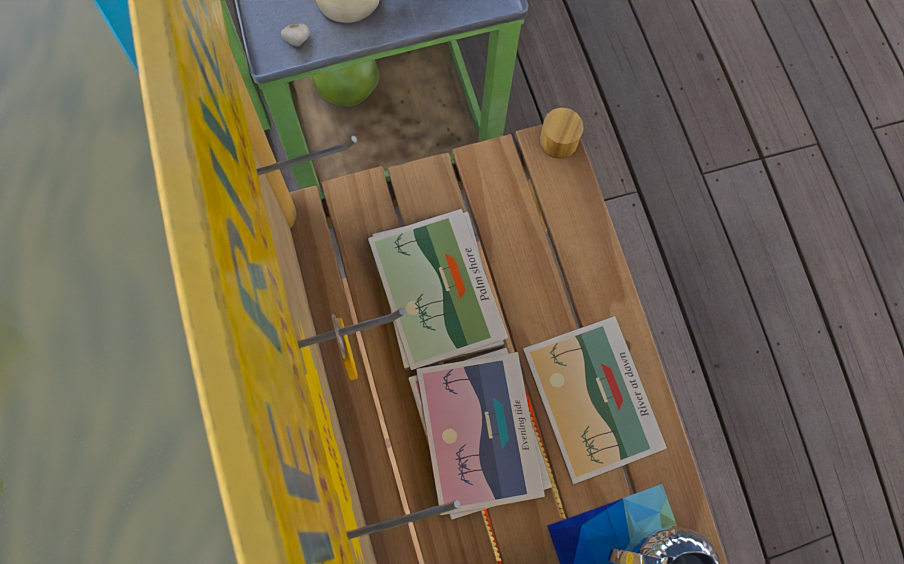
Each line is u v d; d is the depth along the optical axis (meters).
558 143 0.937
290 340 0.377
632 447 0.878
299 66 1.467
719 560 0.768
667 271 2.255
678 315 2.203
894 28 2.483
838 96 2.401
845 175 2.327
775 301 2.217
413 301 0.907
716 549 0.849
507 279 0.930
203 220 0.245
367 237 0.941
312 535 0.273
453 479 0.854
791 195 2.308
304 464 0.306
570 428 0.883
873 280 2.240
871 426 2.123
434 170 0.965
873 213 2.296
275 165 0.571
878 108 2.394
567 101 2.377
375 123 2.168
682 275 2.233
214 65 0.355
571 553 0.847
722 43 2.442
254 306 0.291
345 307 0.919
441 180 0.962
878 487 2.076
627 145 2.338
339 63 1.506
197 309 0.237
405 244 0.925
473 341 0.896
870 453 2.116
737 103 2.403
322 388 0.795
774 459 2.097
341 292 0.923
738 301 2.215
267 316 0.319
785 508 2.061
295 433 0.306
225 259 0.254
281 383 0.306
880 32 2.473
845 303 2.219
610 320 0.917
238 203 0.321
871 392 2.149
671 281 2.245
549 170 0.967
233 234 0.286
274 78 1.479
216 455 0.226
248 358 0.248
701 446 2.106
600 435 0.881
